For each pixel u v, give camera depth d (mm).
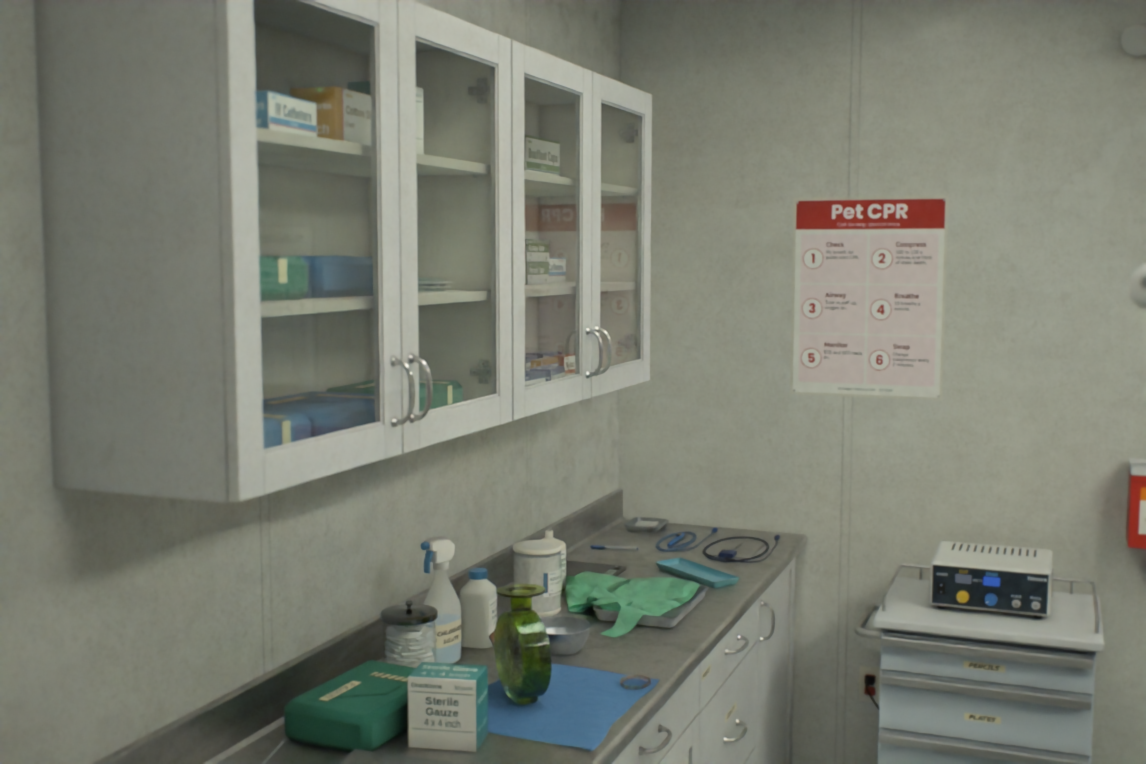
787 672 3908
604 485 4005
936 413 3736
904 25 3669
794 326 3868
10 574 1729
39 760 1792
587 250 2871
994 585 3330
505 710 2383
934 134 3666
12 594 1734
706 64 3897
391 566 2729
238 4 1636
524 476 3396
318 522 2451
